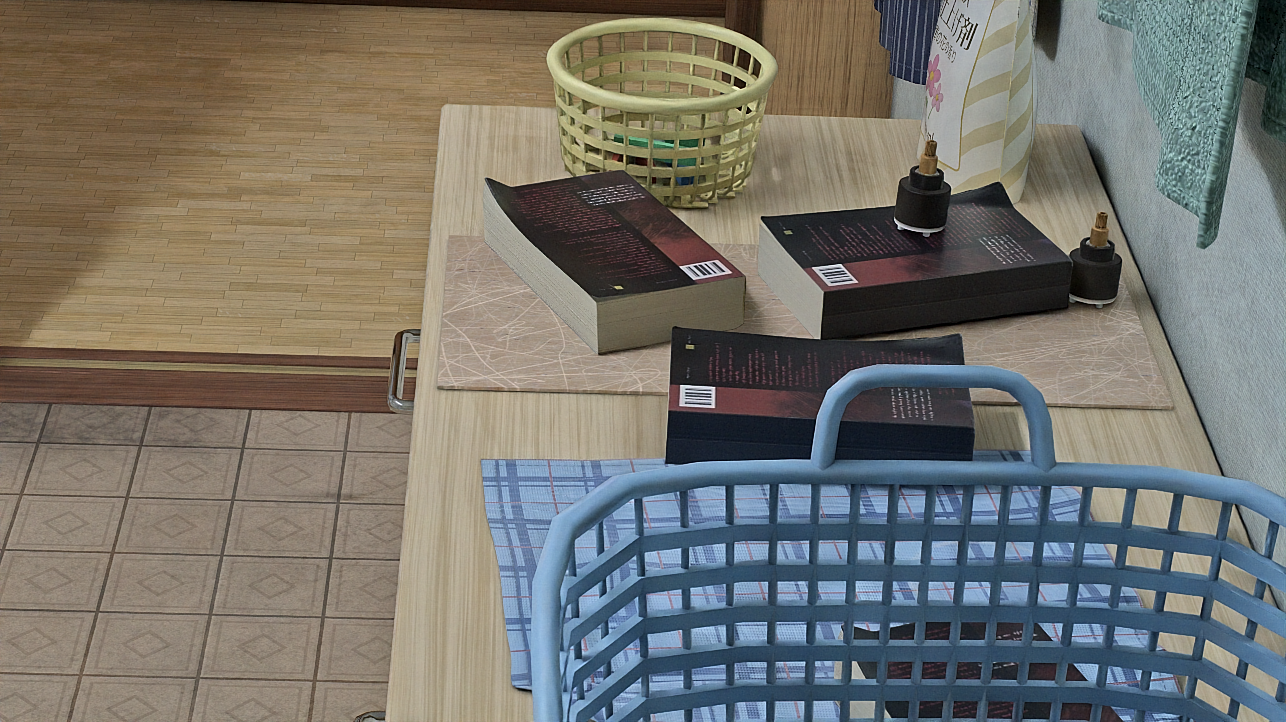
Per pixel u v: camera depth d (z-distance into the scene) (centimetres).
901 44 283.8
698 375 169.3
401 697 145.8
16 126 417.2
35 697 289.7
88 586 308.6
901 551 160.7
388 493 329.0
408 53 449.6
